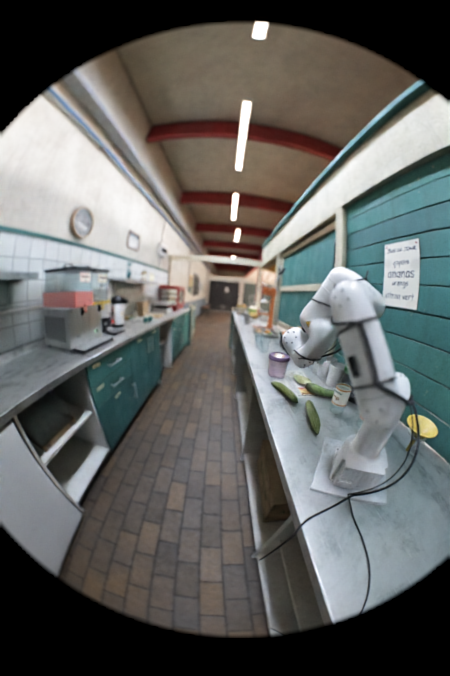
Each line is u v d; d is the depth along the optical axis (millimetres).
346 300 261
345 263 976
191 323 4235
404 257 519
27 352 665
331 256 1186
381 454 279
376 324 227
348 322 250
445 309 345
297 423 551
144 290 2751
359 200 750
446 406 292
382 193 558
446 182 191
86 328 1025
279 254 2427
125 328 1676
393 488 225
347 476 266
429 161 212
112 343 1180
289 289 2085
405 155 296
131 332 1553
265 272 19444
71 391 855
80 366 763
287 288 2160
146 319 2005
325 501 251
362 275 822
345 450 318
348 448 323
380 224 631
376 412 208
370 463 262
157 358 2179
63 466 616
